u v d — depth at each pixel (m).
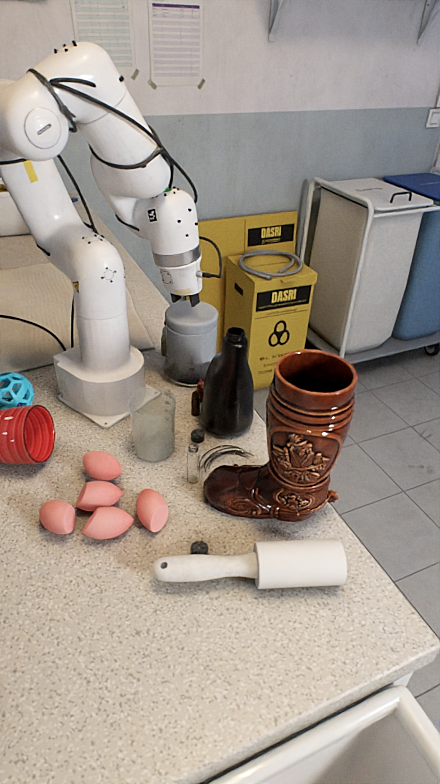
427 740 0.495
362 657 0.533
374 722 0.543
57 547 0.633
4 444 0.695
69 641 0.538
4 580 0.594
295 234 2.530
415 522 1.836
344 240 2.241
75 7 1.701
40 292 1.212
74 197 1.880
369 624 0.563
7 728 0.470
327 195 2.280
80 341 0.795
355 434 2.225
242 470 0.692
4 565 0.610
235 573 0.579
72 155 1.945
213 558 0.585
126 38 1.809
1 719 0.476
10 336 1.038
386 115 2.401
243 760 0.483
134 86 1.903
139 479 0.731
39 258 1.393
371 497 1.928
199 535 0.654
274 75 2.090
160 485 0.723
